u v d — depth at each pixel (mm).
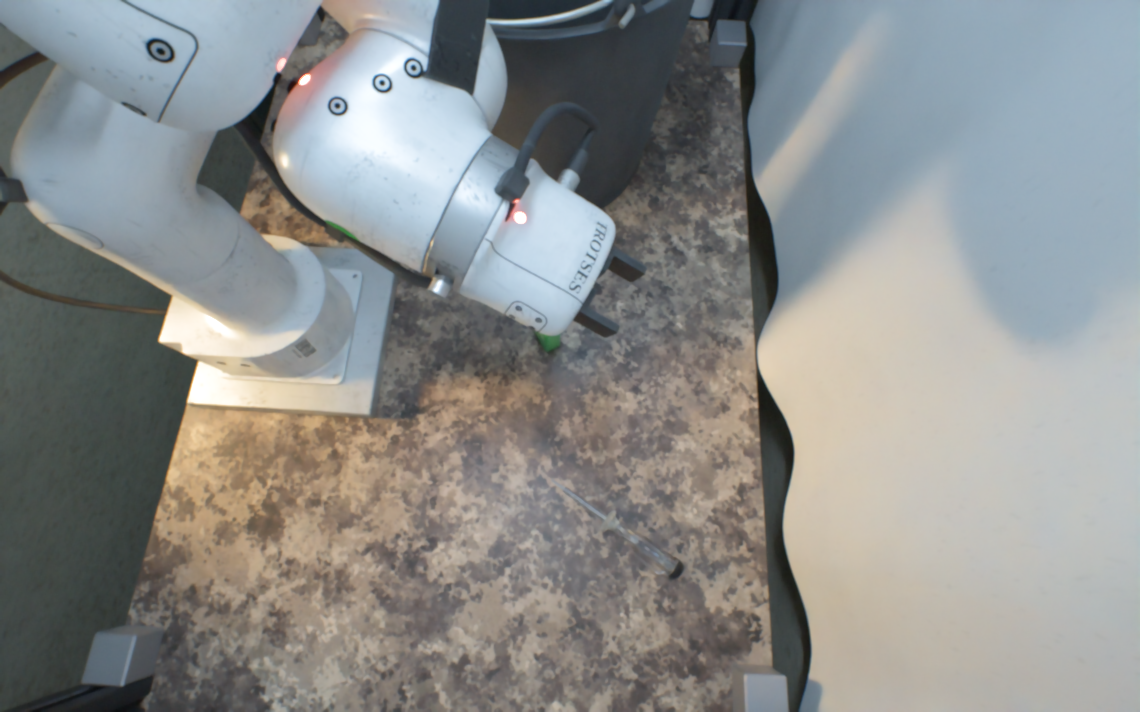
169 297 1037
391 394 544
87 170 281
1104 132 213
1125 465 209
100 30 152
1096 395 231
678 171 630
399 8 210
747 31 936
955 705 304
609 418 539
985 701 282
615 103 435
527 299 250
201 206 346
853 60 432
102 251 318
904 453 355
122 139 291
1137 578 197
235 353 458
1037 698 250
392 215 227
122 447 958
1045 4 260
